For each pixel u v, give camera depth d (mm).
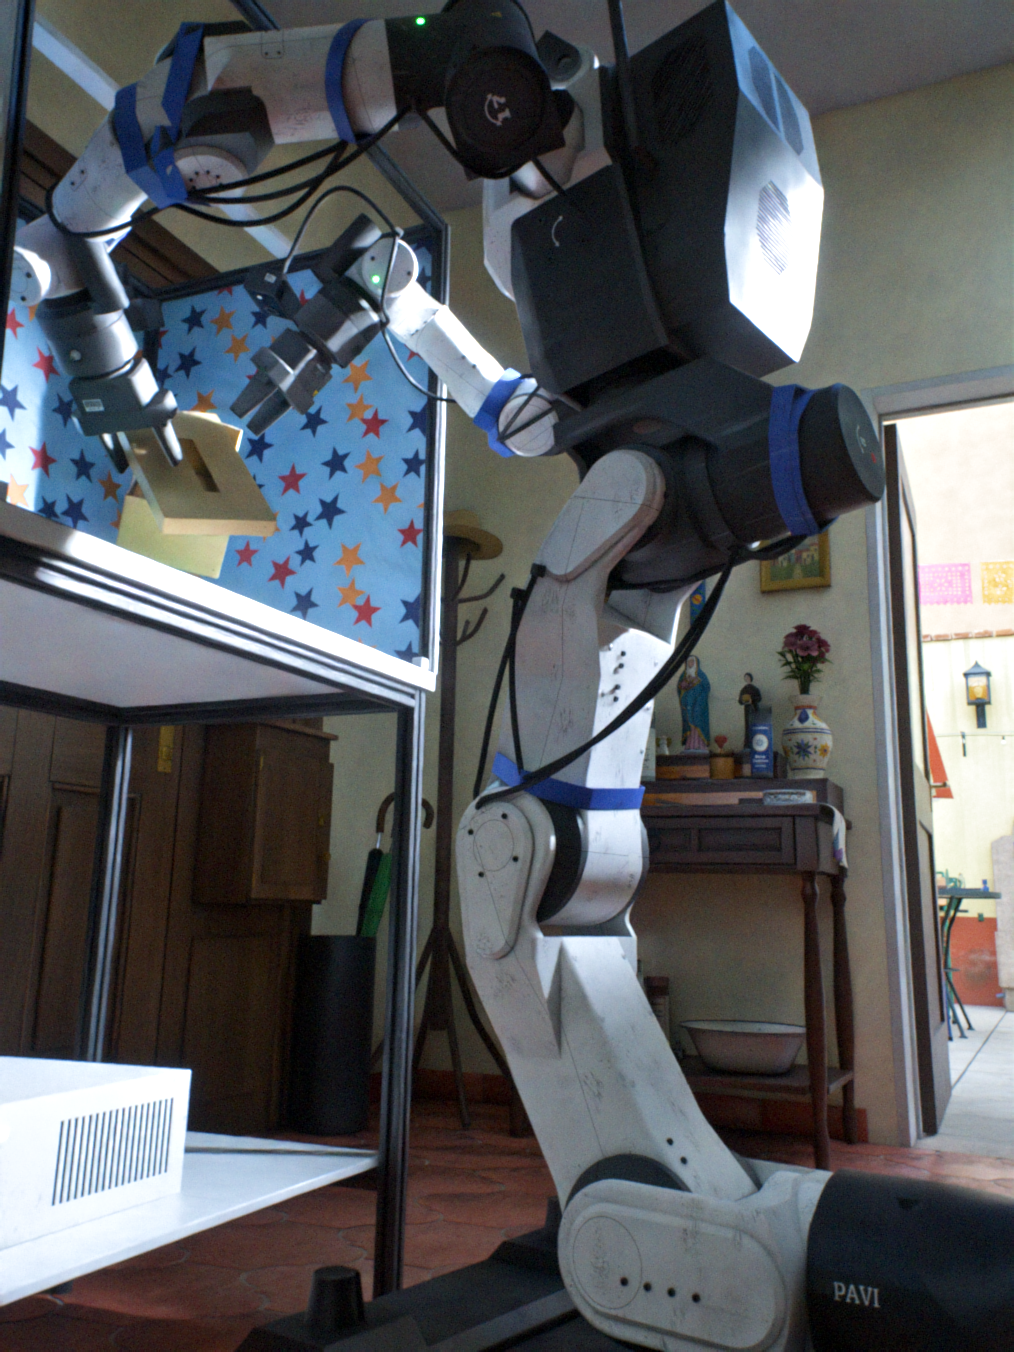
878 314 3548
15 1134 1202
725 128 1098
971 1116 3637
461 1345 1058
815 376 3591
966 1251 855
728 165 1088
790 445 1042
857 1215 907
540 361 1189
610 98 1149
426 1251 2024
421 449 1870
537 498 3908
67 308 1294
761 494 1068
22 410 1875
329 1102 3049
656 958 3447
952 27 3403
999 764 8945
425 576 1799
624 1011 1108
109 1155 1314
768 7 3332
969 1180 2724
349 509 1906
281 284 1504
